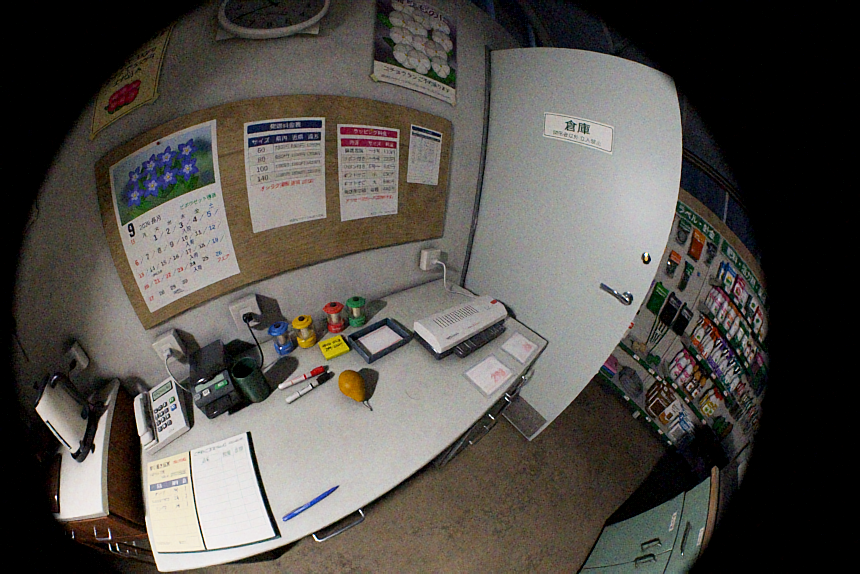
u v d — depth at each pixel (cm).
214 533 22.1
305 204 50.4
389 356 64.4
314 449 42.2
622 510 54.1
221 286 47.9
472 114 57.4
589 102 23.2
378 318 78.2
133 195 18.7
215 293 47.6
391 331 71.8
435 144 58.8
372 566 61.8
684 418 55.2
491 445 110.0
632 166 25.8
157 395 39.2
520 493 85.5
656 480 54.5
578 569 38.5
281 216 48.4
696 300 50.7
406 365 61.9
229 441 39.2
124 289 27.2
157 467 27.6
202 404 39.8
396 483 37.8
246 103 23.9
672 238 59.4
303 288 66.5
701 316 44.6
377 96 39.8
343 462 40.5
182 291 40.5
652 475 59.8
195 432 39.5
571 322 72.6
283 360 61.4
